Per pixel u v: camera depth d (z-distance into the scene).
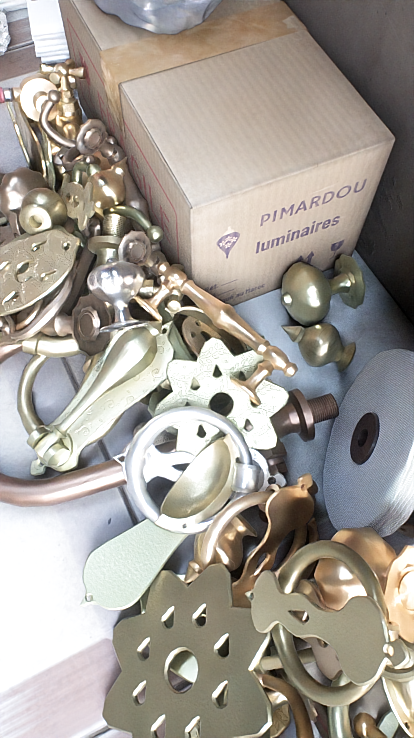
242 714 0.371
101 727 0.438
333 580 0.366
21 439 0.541
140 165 0.551
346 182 0.509
